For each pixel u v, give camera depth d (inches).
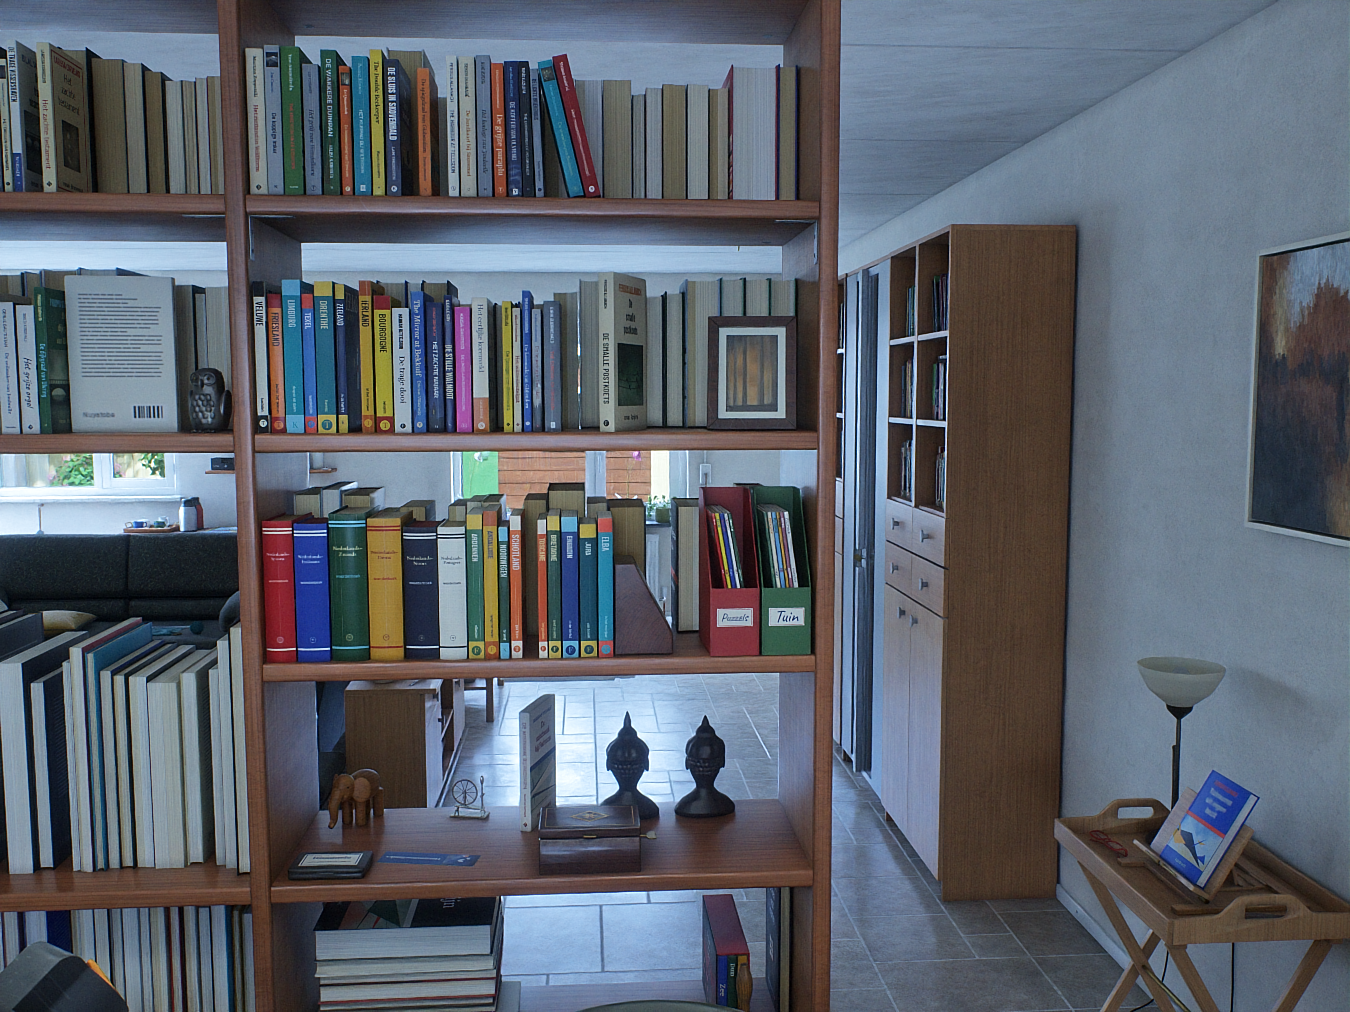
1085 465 158.39
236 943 75.47
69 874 71.94
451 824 80.19
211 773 75.08
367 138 66.72
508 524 71.21
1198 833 109.03
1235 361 121.69
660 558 376.76
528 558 76.52
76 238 76.67
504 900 167.93
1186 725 132.33
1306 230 109.54
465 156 67.37
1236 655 122.01
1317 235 107.91
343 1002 75.64
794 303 75.86
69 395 69.53
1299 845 111.50
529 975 146.28
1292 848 112.61
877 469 200.45
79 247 302.40
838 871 177.83
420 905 78.38
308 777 79.88
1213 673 120.26
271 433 67.75
